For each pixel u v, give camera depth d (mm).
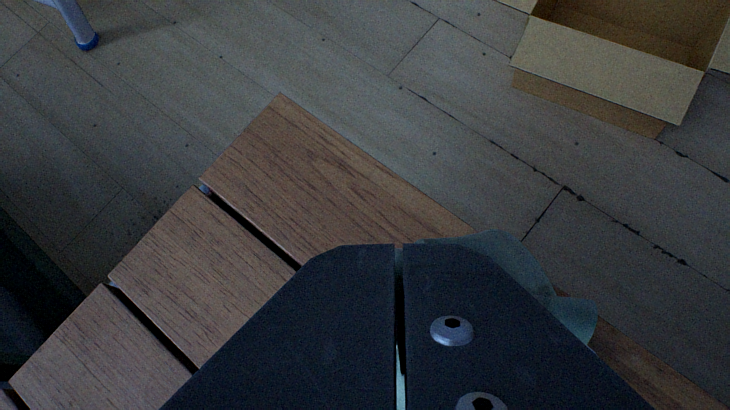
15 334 719
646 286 955
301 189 451
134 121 1242
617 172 1033
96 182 1200
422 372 65
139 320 434
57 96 1300
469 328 71
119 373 420
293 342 72
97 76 1303
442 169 1089
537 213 1029
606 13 1122
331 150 460
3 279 922
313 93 1196
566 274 983
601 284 968
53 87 1312
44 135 1266
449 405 60
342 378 65
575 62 880
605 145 1055
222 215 454
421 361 67
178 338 423
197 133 1205
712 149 1021
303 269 89
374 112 1157
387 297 80
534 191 1045
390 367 66
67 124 1267
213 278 436
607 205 1015
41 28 1385
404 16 1230
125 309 438
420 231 424
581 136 1069
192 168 1176
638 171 1028
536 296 111
